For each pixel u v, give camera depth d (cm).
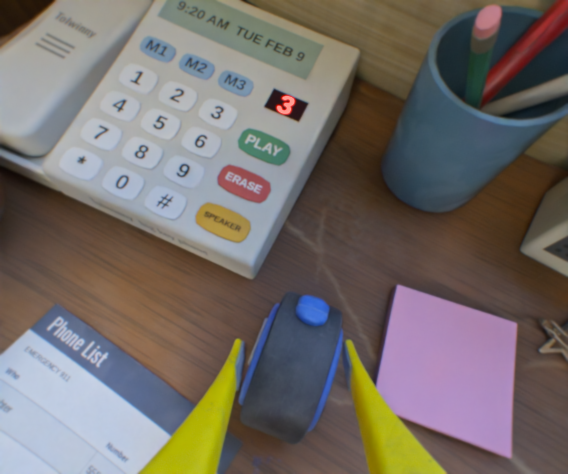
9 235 24.7
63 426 20.8
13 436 20.6
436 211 27.0
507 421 21.6
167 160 23.5
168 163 23.3
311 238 26.1
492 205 28.2
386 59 31.1
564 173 29.7
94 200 24.1
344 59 25.6
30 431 20.6
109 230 25.3
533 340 24.5
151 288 24.0
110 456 20.4
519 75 23.5
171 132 23.9
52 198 25.9
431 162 22.8
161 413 21.3
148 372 22.0
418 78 21.4
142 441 20.7
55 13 26.6
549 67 22.0
